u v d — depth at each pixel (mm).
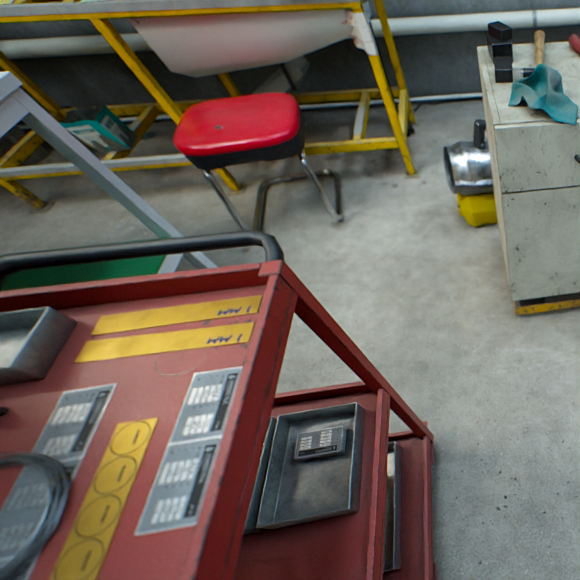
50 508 323
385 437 708
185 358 409
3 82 944
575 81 949
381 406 716
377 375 714
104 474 339
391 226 1800
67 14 1288
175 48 1450
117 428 363
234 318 440
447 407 1288
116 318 436
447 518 1095
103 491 331
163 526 317
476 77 2417
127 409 375
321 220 1817
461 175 1537
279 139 1413
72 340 419
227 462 320
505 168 905
